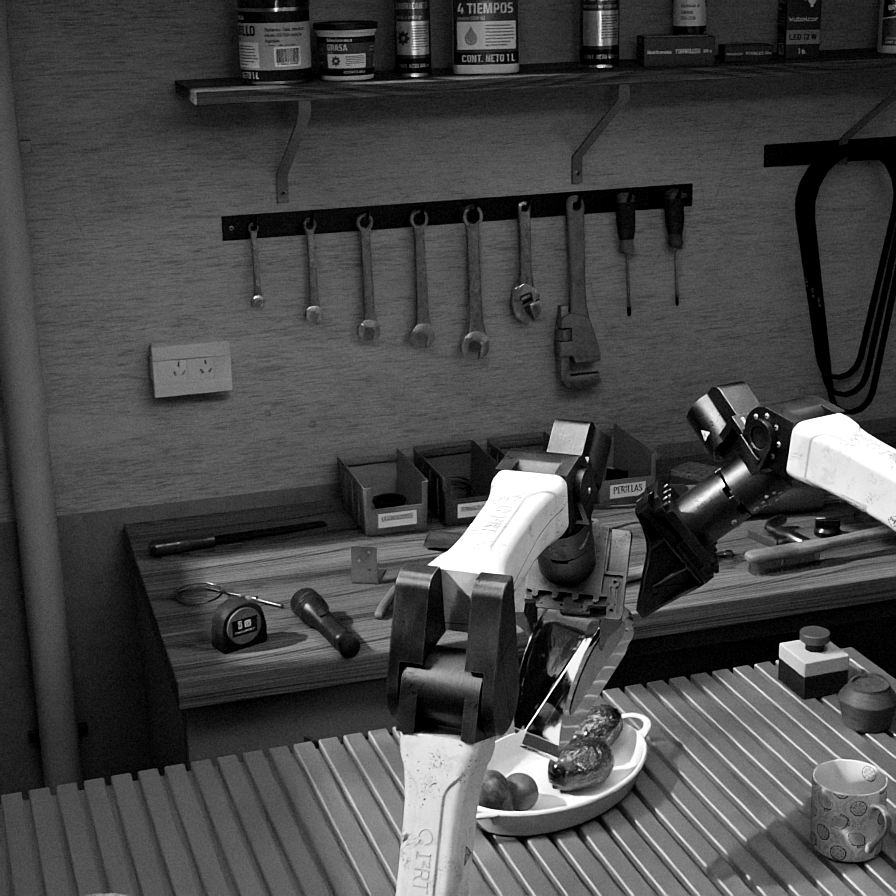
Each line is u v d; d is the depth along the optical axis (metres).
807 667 2.148
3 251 2.509
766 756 2.018
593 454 1.544
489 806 1.848
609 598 1.598
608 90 2.810
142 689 2.859
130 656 2.835
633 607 2.366
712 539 1.625
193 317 2.702
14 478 2.627
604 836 1.849
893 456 1.458
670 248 2.928
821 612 2.482
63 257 2.612
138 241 2.641
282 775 1.997
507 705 1.284
